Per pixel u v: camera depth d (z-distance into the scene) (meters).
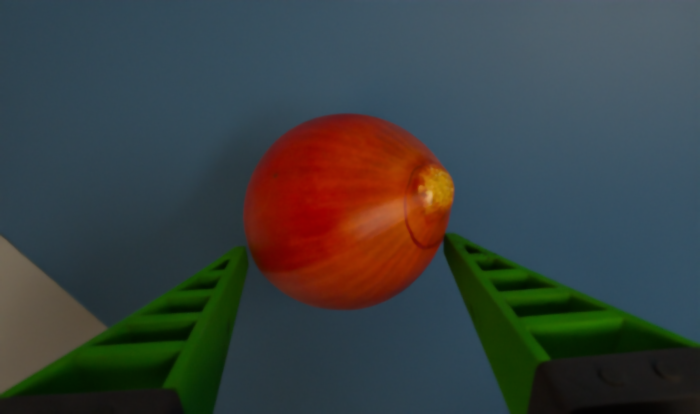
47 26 0.334
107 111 0.352
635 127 0.260
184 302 0.120
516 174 0.289
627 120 0.259
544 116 0.270
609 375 0.080
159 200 0.375
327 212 0.121
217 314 0.114
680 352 0.086
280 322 0.397
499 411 0.375
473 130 0.285
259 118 0.320
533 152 0.281
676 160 0.261
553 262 0.308
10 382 0.375
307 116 0.310
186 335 0.109
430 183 0.120
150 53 0.321
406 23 0.269
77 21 0.326
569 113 0.266
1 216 0.437
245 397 0.453
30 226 0.432
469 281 0.129
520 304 0.111
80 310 0.457
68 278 0.449
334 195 0.121
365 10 0.272
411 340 0.367
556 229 0.297
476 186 0.300
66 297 0.455
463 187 0.302
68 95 0.355
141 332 0.108
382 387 0.398
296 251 0.125
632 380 0.080
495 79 0.269
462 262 0.135
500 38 0.259
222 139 0.335
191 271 0.400
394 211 0.120
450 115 0.285
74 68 0.343
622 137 0.264
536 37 0.254
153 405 0.079
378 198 0.120
